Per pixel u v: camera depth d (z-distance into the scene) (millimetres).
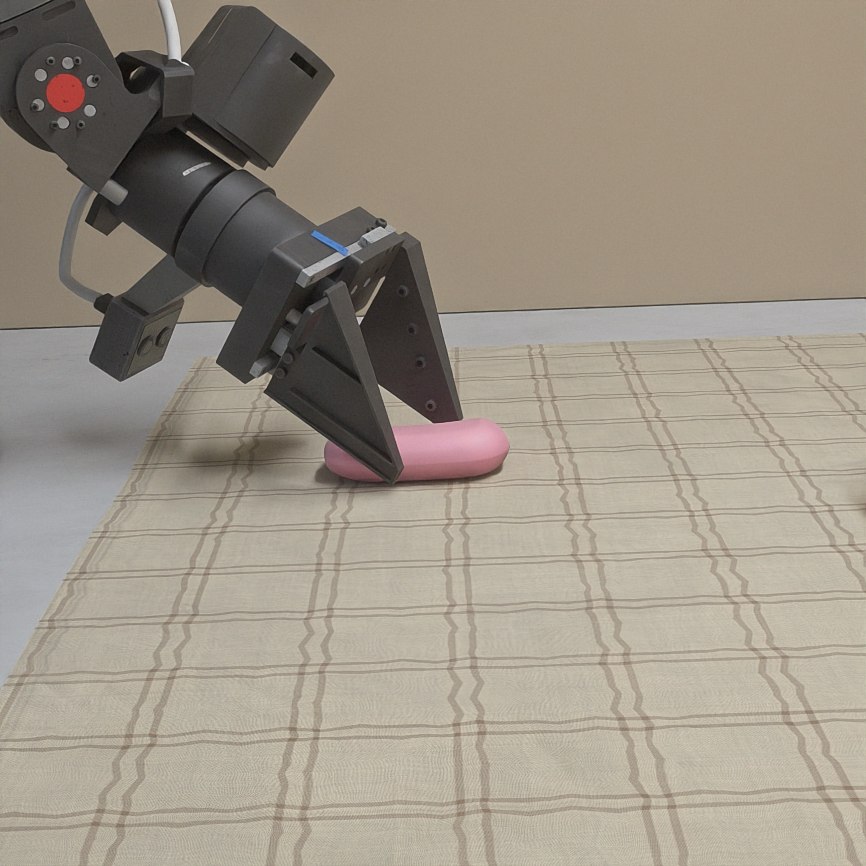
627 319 1220
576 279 1260
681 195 1243
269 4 1207
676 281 1260
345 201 1244
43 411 1023
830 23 1211
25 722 591
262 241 836
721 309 1242
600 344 1140
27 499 850
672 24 1211
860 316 1200
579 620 663
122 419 997
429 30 1212
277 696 604
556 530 770
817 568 709
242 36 836
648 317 1225
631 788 527
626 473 851
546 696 596
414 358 889
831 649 626
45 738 578
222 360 834
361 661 632
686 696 591
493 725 575
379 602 690
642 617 664
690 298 1263
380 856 492
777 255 1255
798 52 1216
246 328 822
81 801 531
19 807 529
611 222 1248
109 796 534
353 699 599
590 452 890
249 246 836
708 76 1220
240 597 702
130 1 1207
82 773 551
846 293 1262
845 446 883
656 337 1159
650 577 707
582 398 1001
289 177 1240
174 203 843
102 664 639
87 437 961
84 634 669
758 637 640
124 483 867
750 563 718
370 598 695
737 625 652
